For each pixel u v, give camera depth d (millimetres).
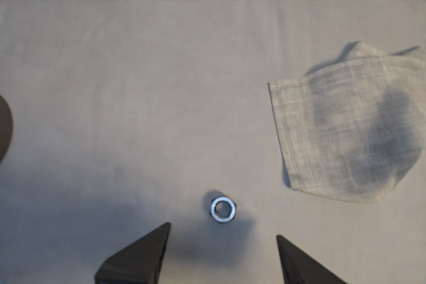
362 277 172
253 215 189
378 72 183
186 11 235
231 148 202
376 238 176
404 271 170
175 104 216
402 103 171
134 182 205
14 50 249
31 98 234
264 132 202
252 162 198
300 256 139
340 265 175
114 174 209
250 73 214
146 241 137
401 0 212
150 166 207
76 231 202
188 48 226
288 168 190
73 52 240
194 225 192
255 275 180
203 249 188
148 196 201
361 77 186
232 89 213
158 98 219
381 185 160
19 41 251
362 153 173
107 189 207
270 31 220
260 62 215
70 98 230
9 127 225
